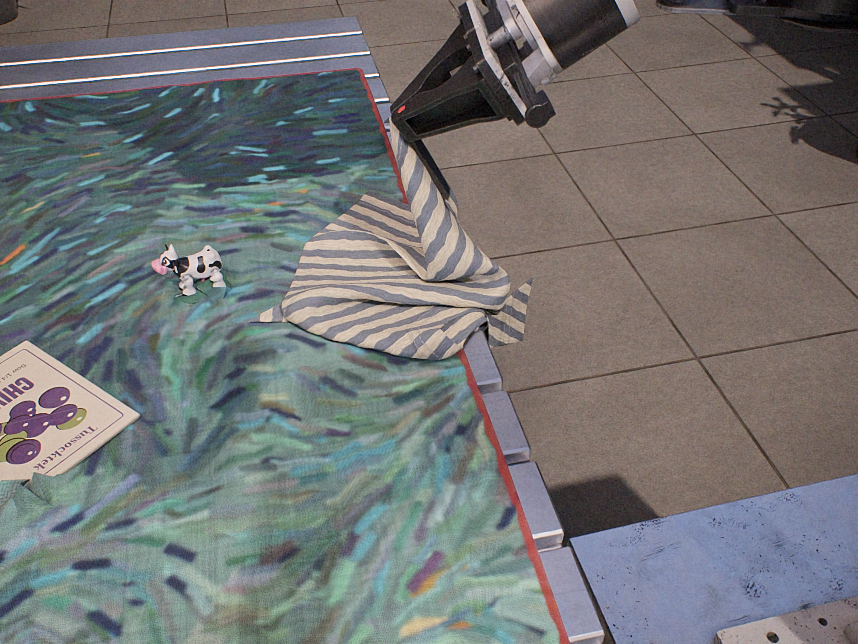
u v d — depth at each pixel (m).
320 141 0.736
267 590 0.399
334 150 0.723
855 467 1.358
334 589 0.400
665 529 0.719
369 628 0.385
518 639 0.380
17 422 0.481
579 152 2.143
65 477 0.452
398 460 0.460
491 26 0.490
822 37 2.665
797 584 0.679
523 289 0.639
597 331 1.616
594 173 2.063
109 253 0.611
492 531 0.424
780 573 0.686
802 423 1.430
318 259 0.599
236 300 0.567
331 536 0.423
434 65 0.499
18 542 0.423
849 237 1.841
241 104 0.790
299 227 0.634
